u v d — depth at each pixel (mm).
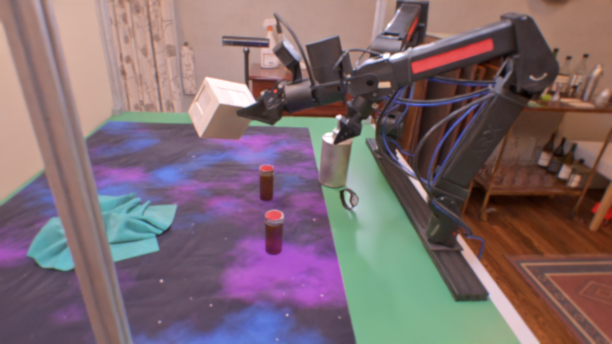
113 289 304
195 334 535
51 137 232
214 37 2212
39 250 660
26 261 647
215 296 602
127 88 2157
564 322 1721
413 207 861
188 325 548
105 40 1270
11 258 652
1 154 812
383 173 1048
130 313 561
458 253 717
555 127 2733
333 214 849
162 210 813
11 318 540
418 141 2341
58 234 666
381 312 595
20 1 193
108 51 1291
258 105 657
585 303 1841
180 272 647
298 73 658
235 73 2323
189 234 746
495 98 590
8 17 196
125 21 2023
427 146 2208
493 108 592
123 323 323
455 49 565
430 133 561
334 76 622
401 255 730
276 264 681
